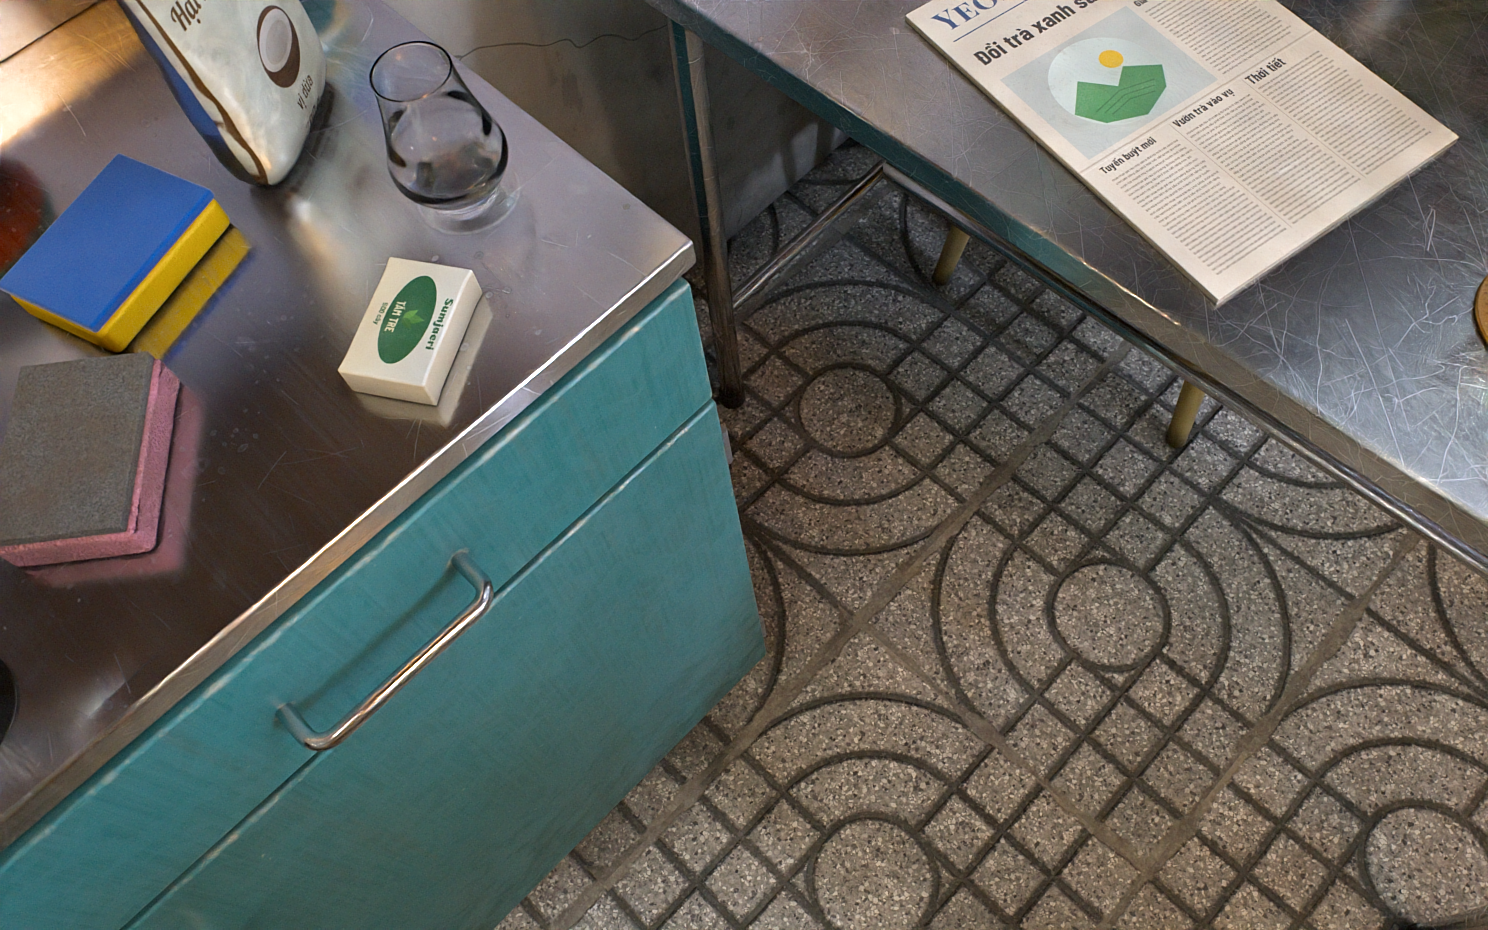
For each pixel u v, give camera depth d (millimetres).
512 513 687
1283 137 733
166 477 604
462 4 1041
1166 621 1354
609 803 1204
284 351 636
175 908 678
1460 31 772
